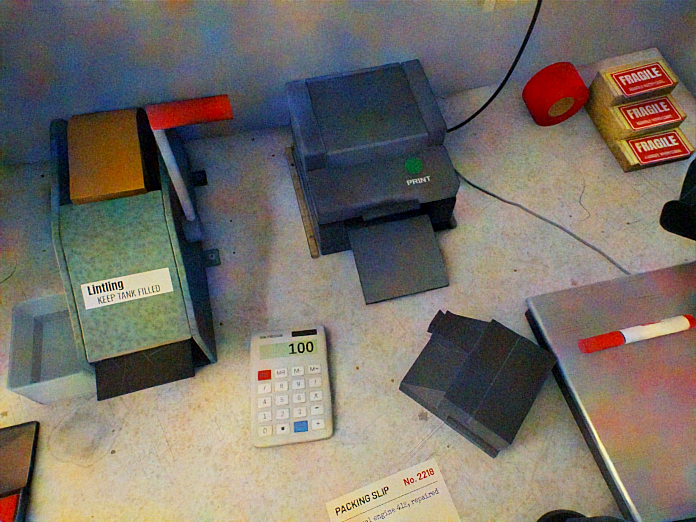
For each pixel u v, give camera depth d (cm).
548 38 89.9
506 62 91.9
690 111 92.0
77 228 61.0
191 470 64.5
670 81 85.9
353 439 66.1
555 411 68.1
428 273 72.3
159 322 61.4
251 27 73.9
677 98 93.4
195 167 86.1
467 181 84.3
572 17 87.6
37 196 82.8
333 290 75.8
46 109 78.3
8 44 69.6
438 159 72.2
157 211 62.3
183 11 70.0
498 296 75.6
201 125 86.6
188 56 75.5
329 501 62.9
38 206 82.0
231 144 88.5
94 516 62.5
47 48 70.8
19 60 71.5
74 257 60.7
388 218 73.3
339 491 63.4
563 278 77.1
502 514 62.6
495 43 87.6
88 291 60.6
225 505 62.7
